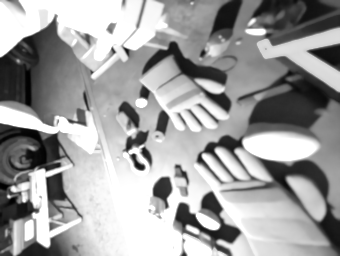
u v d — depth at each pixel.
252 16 0.257
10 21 0.203
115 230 1.000
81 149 1.440
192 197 0.286
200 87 0.287
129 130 0.397
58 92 2.061
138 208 0.369
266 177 0.208
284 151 0.180
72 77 1.801
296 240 0.178
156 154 0.353
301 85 0.201
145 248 0.342
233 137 0.253
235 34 0.271
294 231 0.180
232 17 0.278
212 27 0.301
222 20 0.290
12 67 2.471
